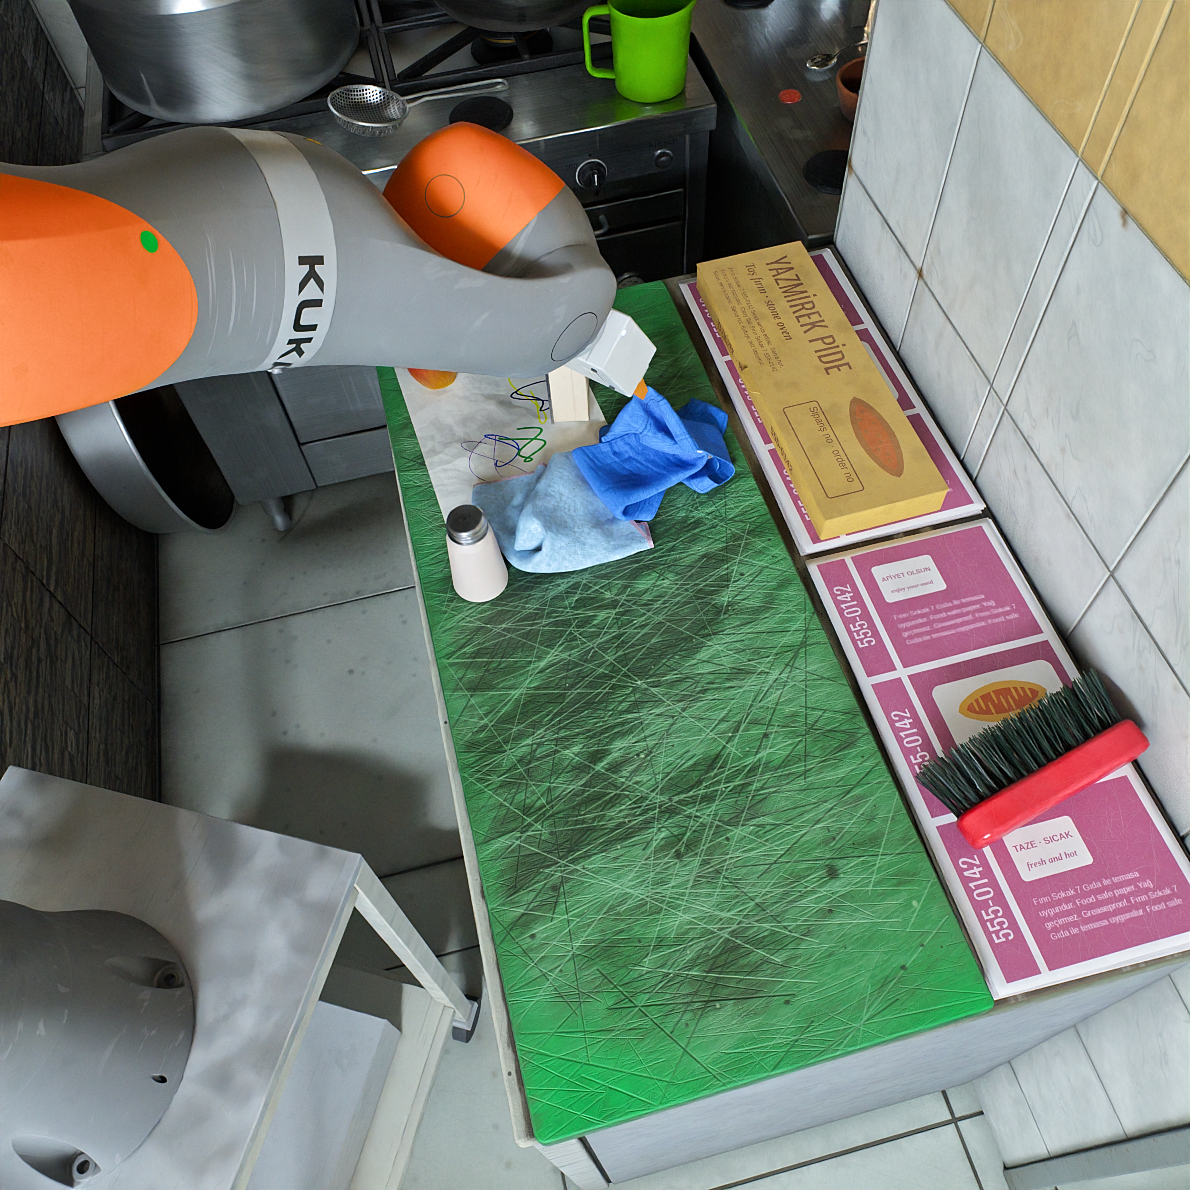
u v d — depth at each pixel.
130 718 1.877
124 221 0.468
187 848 1.007
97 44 1.516
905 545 1.076
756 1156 1.550
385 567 2.182
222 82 1.514
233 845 1.006
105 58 1.530
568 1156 0.988
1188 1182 1.503
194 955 0.950
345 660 2.062
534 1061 0.805
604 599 1.038
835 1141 1.555
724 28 1.698
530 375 0.731
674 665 0.992
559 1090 0.793
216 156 0.533
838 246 1.354
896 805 0.904
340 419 1.962
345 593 2.151
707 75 1.665
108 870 0.999
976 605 1.031
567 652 1.006
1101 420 0.884
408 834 1.855
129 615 1.991
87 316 0.452
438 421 1.182
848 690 0.968
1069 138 0.840
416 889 1.799
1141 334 0.809
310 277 0.566
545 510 1.053
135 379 0.503
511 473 1.134
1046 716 0.962
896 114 1.117
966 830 0.879
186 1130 0.870
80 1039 0.790
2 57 2.005
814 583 1.056
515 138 1.559
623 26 1.500
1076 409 0.916
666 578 1.048
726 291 1.251
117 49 1.493
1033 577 1.057
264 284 0.546
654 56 1.524
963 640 1.010
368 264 0.589
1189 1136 0.992
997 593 1.038
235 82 1.519
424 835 1.853
